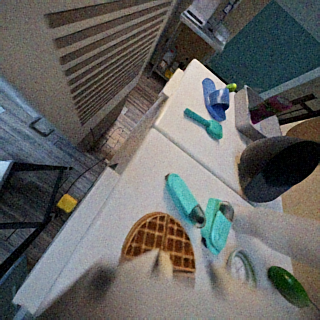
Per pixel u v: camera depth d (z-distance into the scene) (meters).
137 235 0.207
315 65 1.722
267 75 2.077
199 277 0.227
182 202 0.237
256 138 0.466
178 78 0.503
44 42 0.127
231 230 0.292
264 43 1.829
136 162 0.271
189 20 1.025
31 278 0.165
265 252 0.303
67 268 0.173
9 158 0.835
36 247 0.721
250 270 0.256
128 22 0.235
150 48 0.485
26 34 0.109
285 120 1.028
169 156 0.311
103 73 0.286
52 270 0.175
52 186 0.861
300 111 1.356
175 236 0.223
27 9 0.099
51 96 0.188
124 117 1.322
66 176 0.915
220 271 0.057
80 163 0.985
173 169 0.300
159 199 0.257
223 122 0.469
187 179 0.304
